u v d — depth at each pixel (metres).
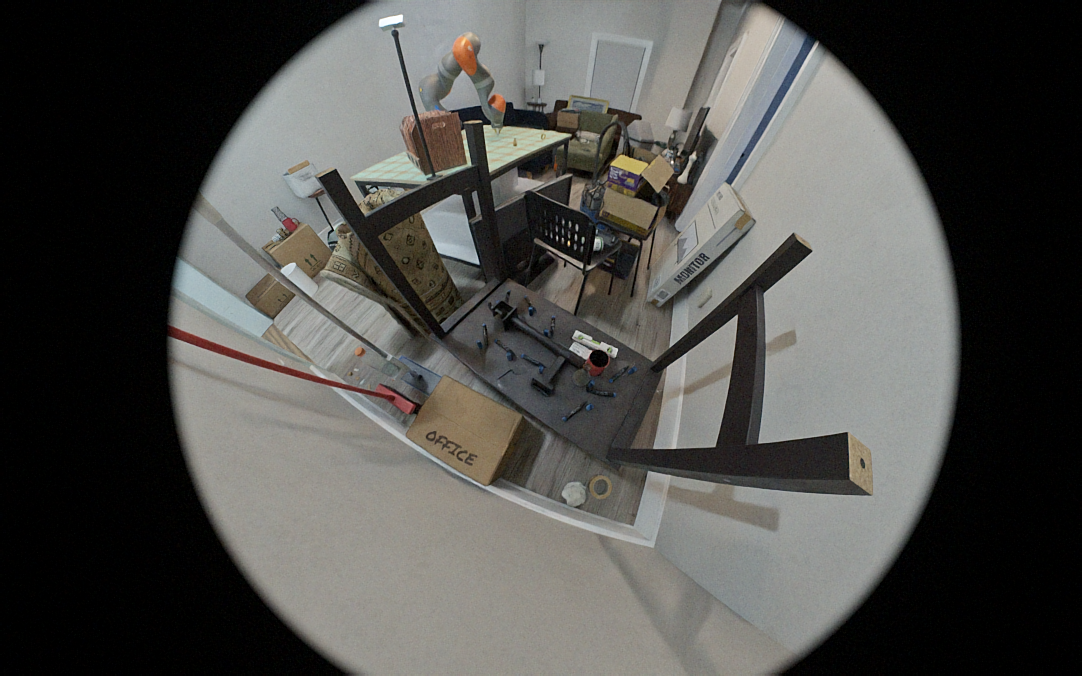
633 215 1.081
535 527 0.544
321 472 0.267
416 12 0.890
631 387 0.840
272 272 0.307
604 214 1.194
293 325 1.098
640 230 1.147
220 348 0.227
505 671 0.108
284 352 0.685
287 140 0.807
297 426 0.334
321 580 0.108
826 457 0.109
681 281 1.217
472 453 0.706
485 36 1.636
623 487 0.901
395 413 0.948
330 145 1.125
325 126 0.998
